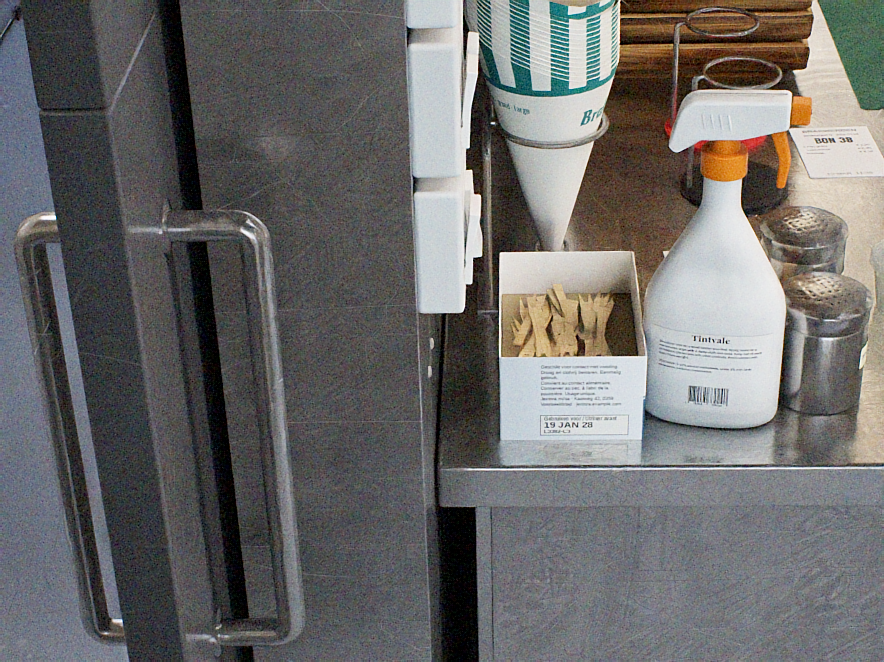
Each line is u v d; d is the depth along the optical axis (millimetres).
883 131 1774
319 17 956
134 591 1001
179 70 1017
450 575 1643
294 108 985
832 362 1325
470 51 1051
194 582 1053
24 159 3819
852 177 1690
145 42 922
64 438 1039
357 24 957
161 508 968
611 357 1292
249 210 1021
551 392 1311
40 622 2522
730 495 1313
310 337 1067
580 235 1598
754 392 1317
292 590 1097
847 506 1335
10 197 3666
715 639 1410
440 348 1449
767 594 1383
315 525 1144
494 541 1363
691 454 1313
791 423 1343
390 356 1072
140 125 908
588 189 1675
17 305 3288
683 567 1371
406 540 1149
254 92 981
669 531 1353
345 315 1057
